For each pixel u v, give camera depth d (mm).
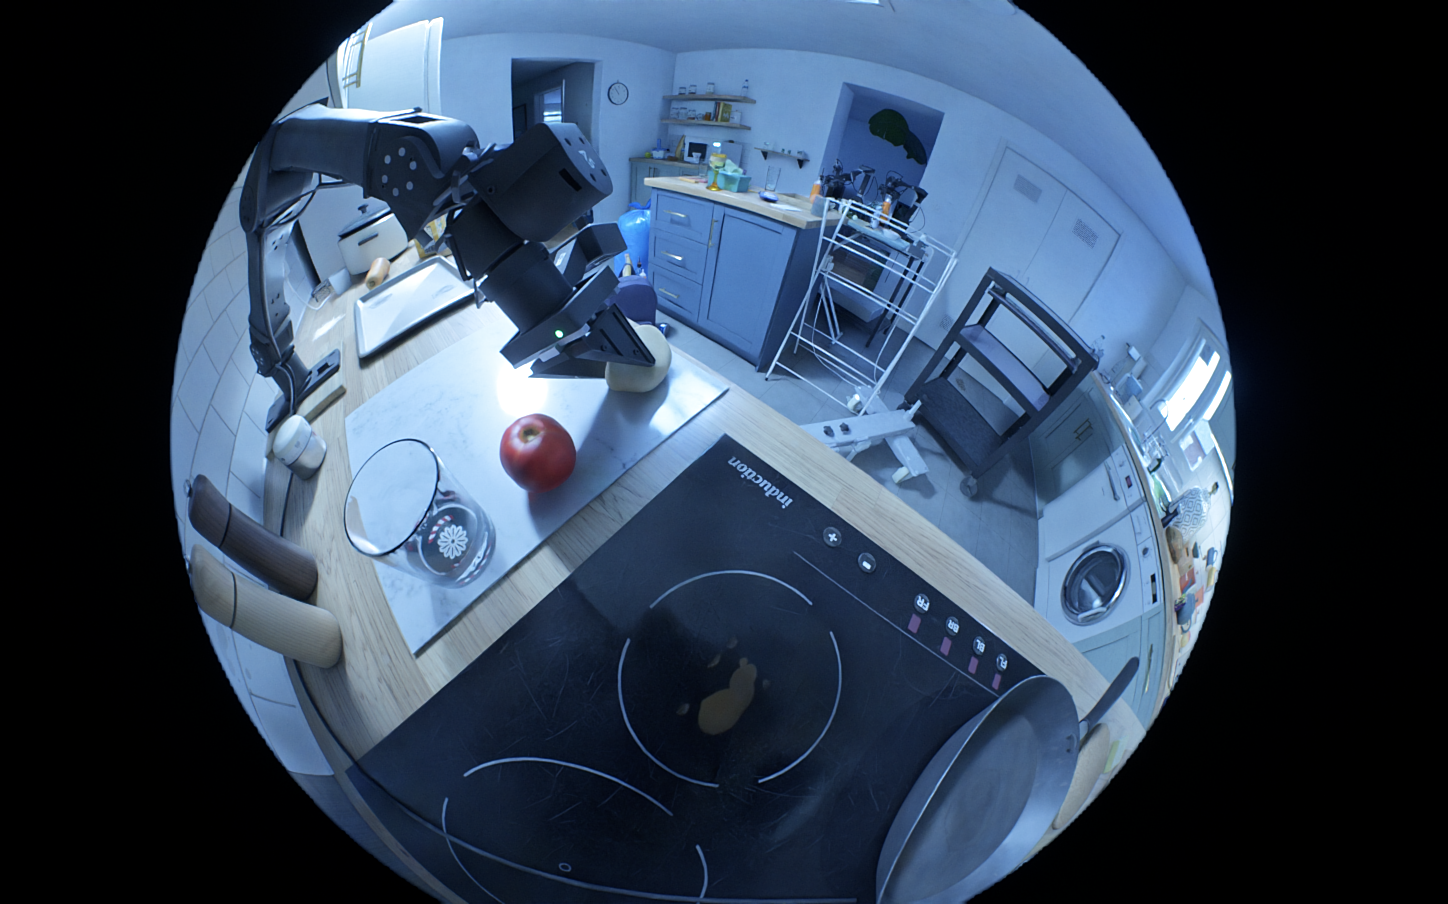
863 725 151
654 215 1530
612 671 167
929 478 1479
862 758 134
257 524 79
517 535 215
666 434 296
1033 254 1344
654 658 177
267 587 94
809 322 2297
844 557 237
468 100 1096
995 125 917
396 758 77
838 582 223
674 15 959
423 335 359
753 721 155
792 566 229
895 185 1343
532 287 187
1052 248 1187
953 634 192
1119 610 410
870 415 1419
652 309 1718
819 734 149
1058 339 1497
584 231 229
